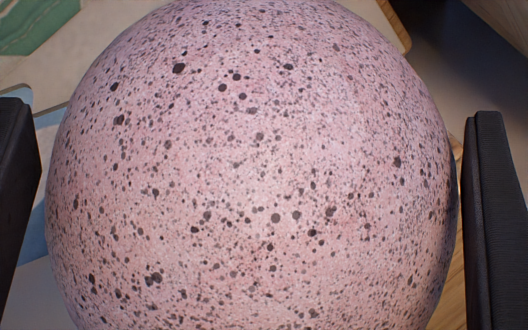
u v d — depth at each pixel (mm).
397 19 381
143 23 161
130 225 145
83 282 154
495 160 151
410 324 158
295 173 140
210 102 143
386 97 150
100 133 150
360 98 146
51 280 370
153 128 144
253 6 153
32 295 370
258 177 140
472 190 148
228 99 142
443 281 162
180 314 145
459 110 393
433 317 307
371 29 162
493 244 140
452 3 423
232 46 146
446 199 158
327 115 143
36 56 329
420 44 419
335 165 142
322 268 143
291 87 143
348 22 157
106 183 148
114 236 147
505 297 133
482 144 154
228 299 143
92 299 154
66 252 156
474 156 153
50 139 340
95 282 152
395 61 157
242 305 143
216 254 141
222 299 143
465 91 396
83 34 332
